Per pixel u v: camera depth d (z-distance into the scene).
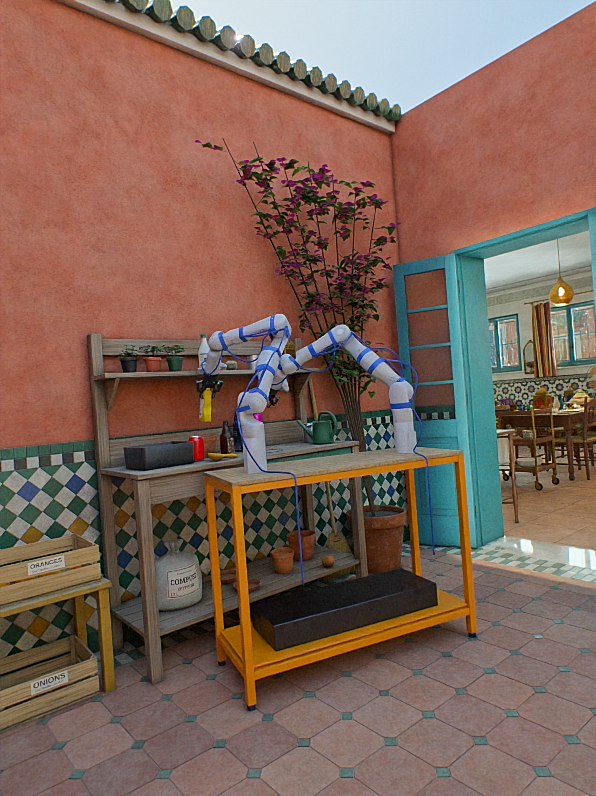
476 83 3.493
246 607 1.924
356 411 3.484
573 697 1.860
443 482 3.729
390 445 3.886
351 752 1.659
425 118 3.812
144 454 2.269
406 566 3.389
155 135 2.813
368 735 1.735
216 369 2.542
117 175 2.669
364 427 3.720
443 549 3.686
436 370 3.859
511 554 3.469
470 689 1.956
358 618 2.199
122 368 2.512
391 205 4.036
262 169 2.977
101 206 2.610
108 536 2.495
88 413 2.522
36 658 2.246
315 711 1.890
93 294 2.564
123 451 2.560
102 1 2.612
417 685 2.008
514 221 3.347
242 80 3.196
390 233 3.654
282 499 3.228
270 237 3.115
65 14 2.543
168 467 2.339
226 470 2.280
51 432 2.413
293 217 3.072
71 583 2.076
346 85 3.579
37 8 2.462
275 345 2.335
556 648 2.209
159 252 2.795
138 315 2.705
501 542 3.750
